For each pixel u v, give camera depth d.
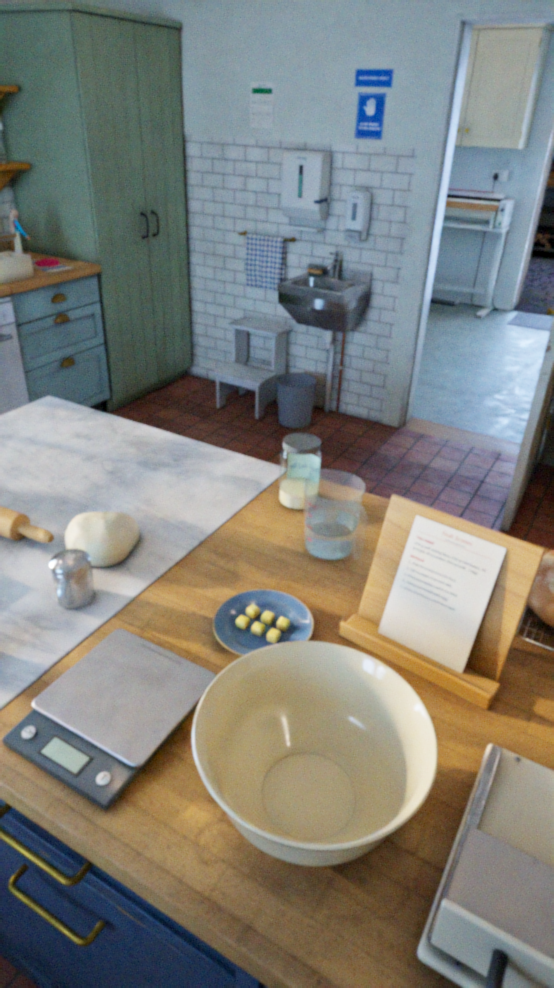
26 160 3.475
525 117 5.342
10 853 1.062
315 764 0.870
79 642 1.067
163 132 3.666
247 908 0.723
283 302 3.573
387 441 3.780
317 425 3.942
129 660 0.994
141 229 3.726
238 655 1.051
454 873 0.714
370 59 3.167
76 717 0.900
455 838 0.775
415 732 0.795
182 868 0.758
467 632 1.006
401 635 1.063
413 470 3.485
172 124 3.713
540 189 5.867
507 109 5.356
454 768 0.883
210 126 3.731
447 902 0.616
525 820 0.791
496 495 3.283
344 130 3.368
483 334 5.655
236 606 1.133
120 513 1.293
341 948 0.692
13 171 3.403
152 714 0.908
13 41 3.195
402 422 3.939
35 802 0.823
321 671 0.893
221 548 1.302
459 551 1.012
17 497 1.445
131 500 1.448
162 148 3.693
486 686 0.992
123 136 3.422
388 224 3.459
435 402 4.308
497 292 6.365
